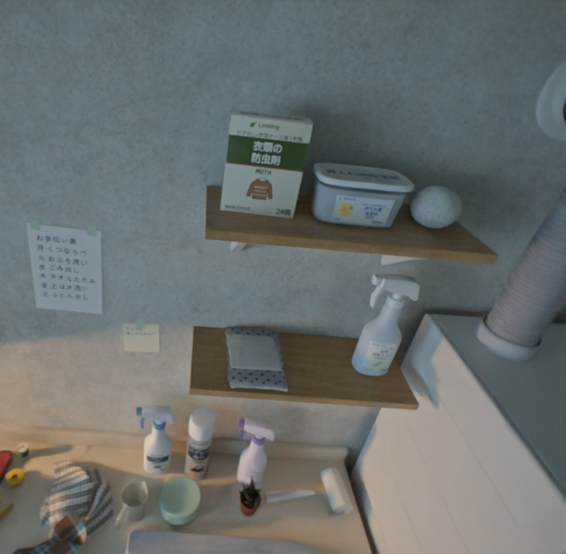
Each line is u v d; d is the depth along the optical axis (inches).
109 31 25.20
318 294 35.24
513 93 26.90
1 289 35.11
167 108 27.48
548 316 28.42
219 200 27.87
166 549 36.08
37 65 26.19
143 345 38.24
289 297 35.42
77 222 31.83
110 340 38.01
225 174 25.19
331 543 38.75
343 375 33.36
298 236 24.16
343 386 32.31
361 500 43.12
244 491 38.53
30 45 25.61
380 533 38.57
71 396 41.91
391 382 33.20
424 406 33.46
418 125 27.97
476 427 27.42
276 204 25.94
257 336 34.99
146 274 34.26
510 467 24.36
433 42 25.41
